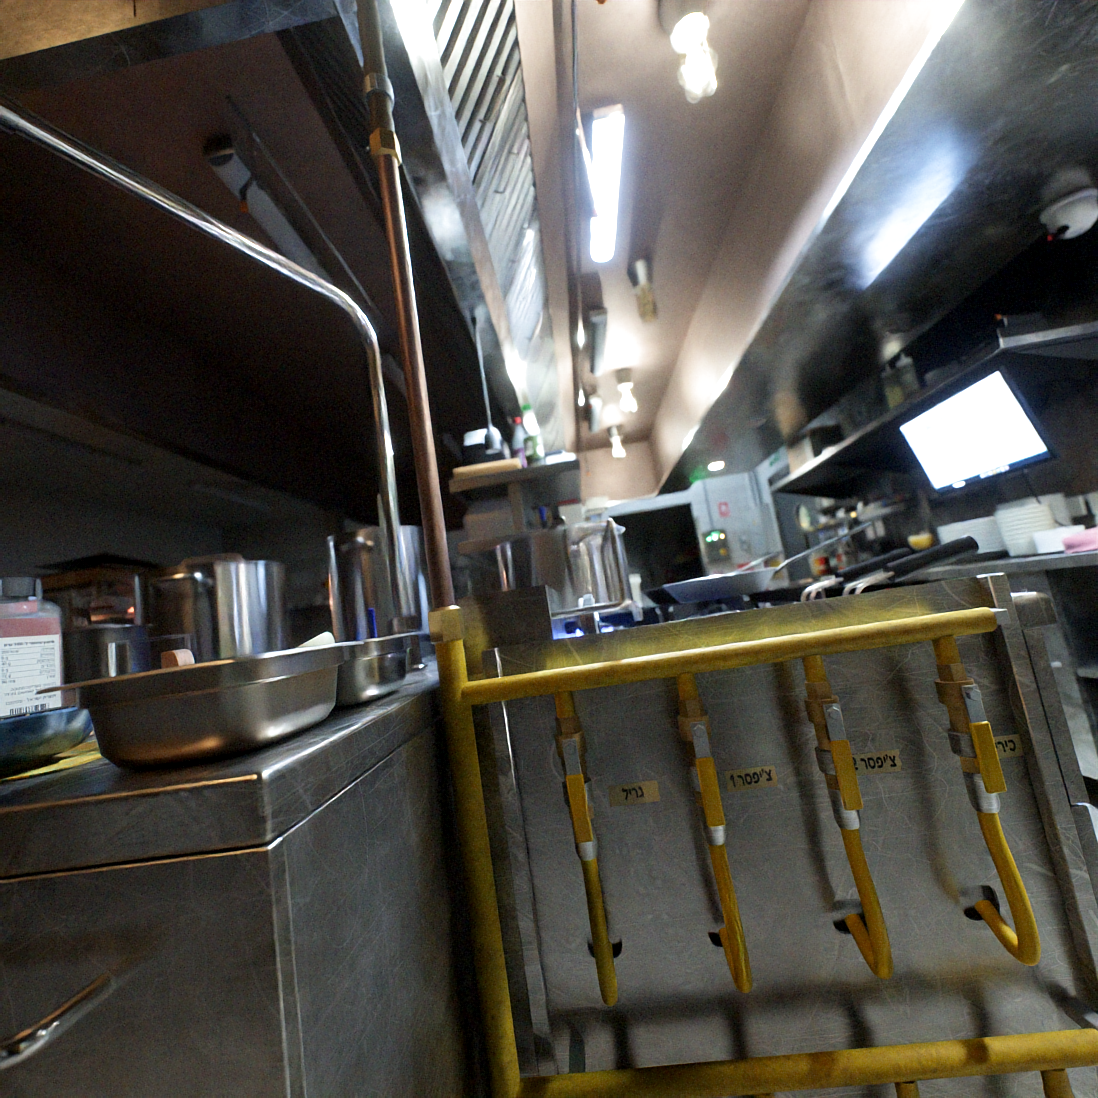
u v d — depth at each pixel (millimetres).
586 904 628
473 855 582
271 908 285
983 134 1307
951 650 568
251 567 1305
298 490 3532
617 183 1955
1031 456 2060
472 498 1993
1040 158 1544
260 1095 274
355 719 443
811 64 1544
